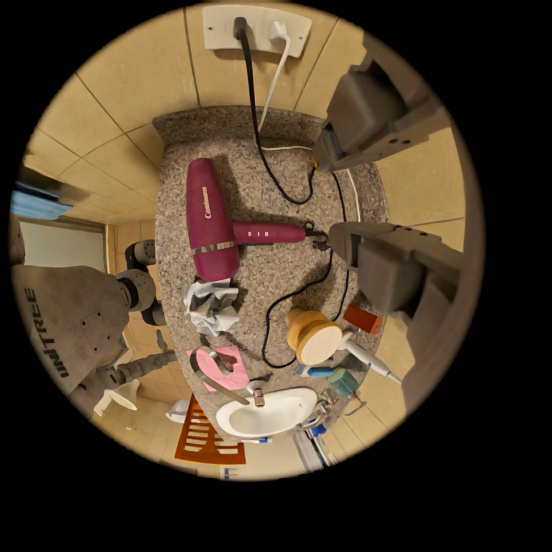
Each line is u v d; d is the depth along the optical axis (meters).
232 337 0.255
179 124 0.209
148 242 0.403
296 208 0.284
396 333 0.163
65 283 0.087
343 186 0.303
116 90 0.075
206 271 0.188
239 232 0.220
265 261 0.271
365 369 0.202
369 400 0.126
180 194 0.262
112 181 0.352
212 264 0.186
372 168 0.235
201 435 0.477
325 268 0.284
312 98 0.168
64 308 0.068
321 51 0.060
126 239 1.005
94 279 0.161
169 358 0.329
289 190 0.285
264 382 0.241
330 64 0.079
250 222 0.232
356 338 0.286
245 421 0.286
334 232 0.077
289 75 0.124
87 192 0.337
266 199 0.279
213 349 0.248
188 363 0.239
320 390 0.265
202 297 0.226
